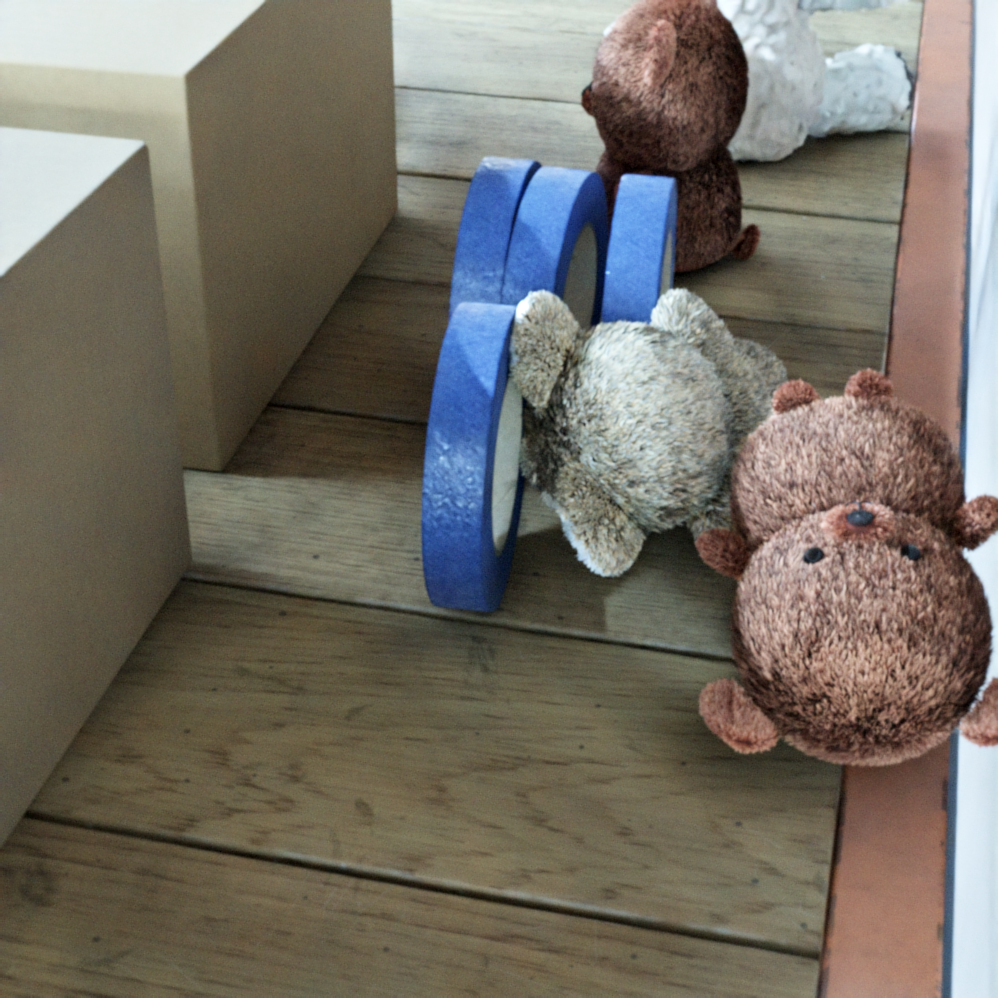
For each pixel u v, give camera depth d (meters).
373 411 0.907
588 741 0.693
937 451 0.706
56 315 0.626
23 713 0.643
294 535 0.813
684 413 0.718
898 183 1.160
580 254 0.893
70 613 0.671
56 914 0.615
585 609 0.766
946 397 0.925
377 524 0.821
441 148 1.205
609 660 0.736
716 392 0.740
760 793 0.669
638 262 0.800
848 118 1.200
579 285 0.903
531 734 0.697
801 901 0.622
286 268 0.911
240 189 0.830
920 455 0.699
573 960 0.599
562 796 0.667
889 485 0.687
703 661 0.736
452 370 0.693
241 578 0.784
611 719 0.705
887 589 0.637
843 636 0.633
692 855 0.641
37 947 0.602
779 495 0.702
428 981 0.591
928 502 0.690
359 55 0.991
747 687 0.680
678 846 0.645
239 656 0.737
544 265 0.806
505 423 0.781
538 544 0.808
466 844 0.645
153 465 0.732
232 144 0.812
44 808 0.660
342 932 0.609
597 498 0.715
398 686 0.721
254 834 0.649
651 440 0.713
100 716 0.704
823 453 0.700
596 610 0.766
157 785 0.671
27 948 0.602
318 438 0.885
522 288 0.807
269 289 0.889
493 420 0.692
